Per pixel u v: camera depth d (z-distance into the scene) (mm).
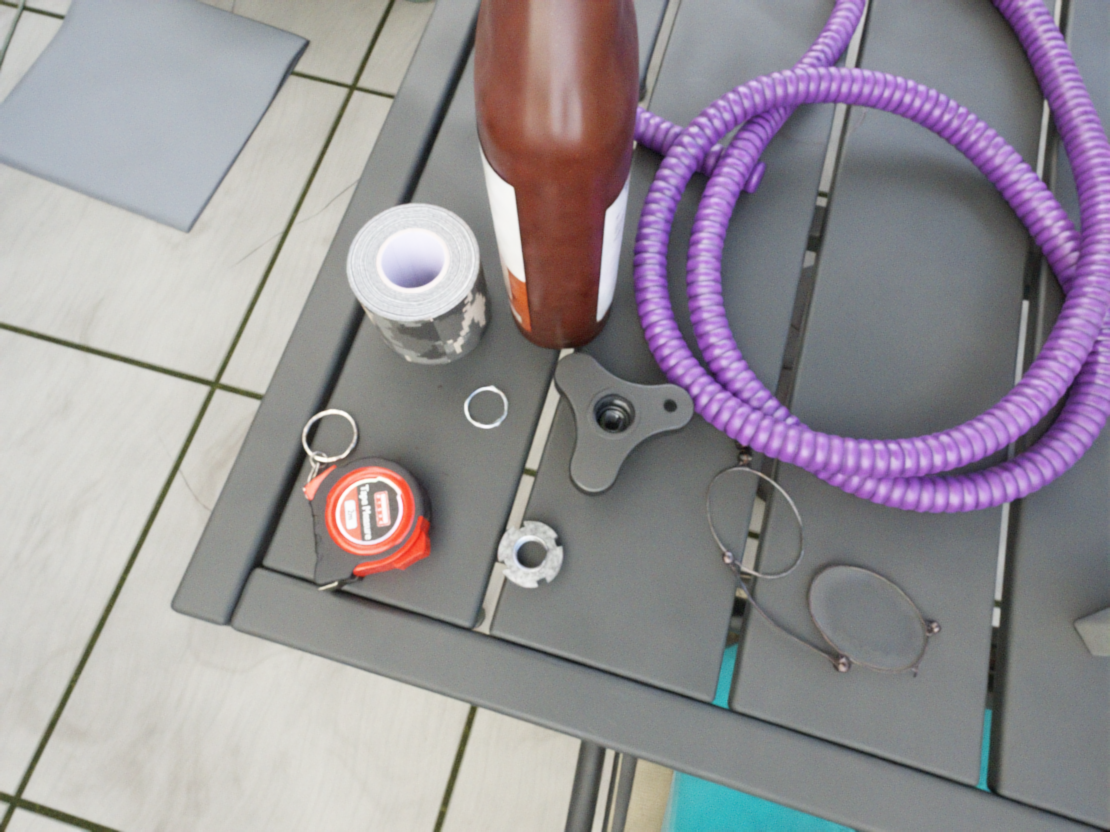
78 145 1248
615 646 296
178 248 1187
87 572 1022
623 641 297
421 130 379
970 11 398
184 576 308
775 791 277
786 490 316
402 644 297
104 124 1261
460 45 397
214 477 1062
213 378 1113
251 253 1182
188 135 1251
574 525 312
